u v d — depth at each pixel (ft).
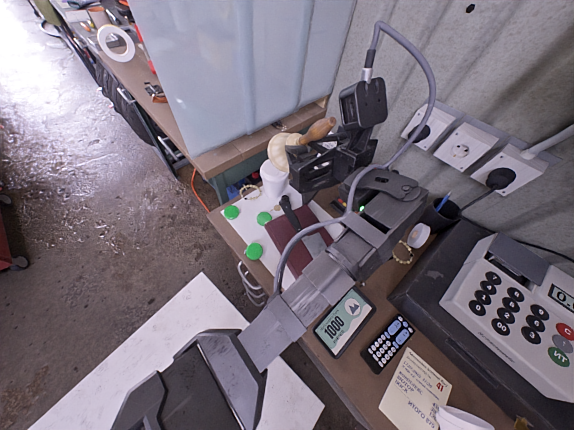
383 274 1.938
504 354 1.325
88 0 4.233
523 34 1.272
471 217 2.036
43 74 7.973
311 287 0.711
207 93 2.622
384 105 0.758
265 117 2.455
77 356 3.445
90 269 4.194
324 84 2.416
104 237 4.575
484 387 1.456
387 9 1.712
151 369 1.707
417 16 1.575
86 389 1.625
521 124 1.468
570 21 1.143
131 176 5.529
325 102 2.558
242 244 2.029
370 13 1.783
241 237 2.068
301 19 2.213
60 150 5.903
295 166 0.917
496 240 1.620
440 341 1.549
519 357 1.261
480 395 1.501
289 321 0.684
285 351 3.614
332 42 2.093
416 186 0.702
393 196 0.717
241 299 4.029
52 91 7.403
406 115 1.988
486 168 1.611
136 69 2.898
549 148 1.453
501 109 1.529
